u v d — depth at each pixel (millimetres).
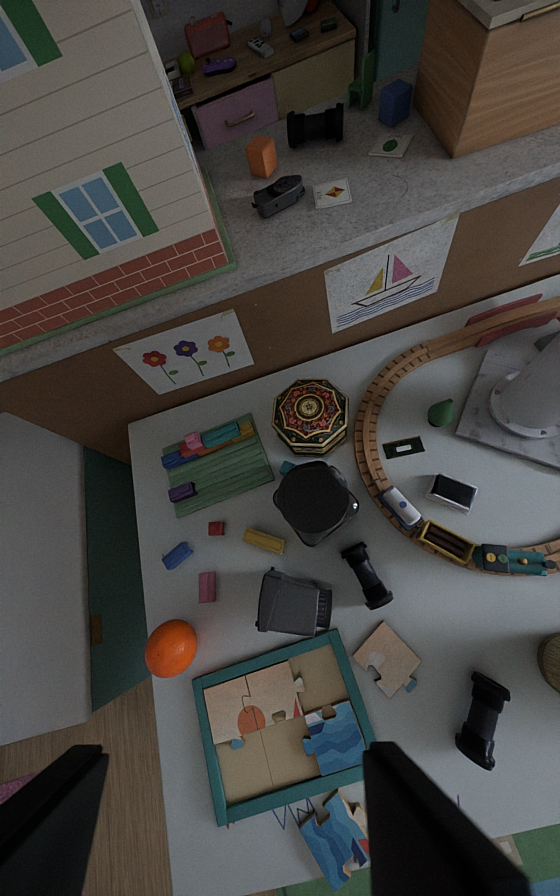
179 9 1305
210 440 564
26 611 688
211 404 645
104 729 992
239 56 1296
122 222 362
